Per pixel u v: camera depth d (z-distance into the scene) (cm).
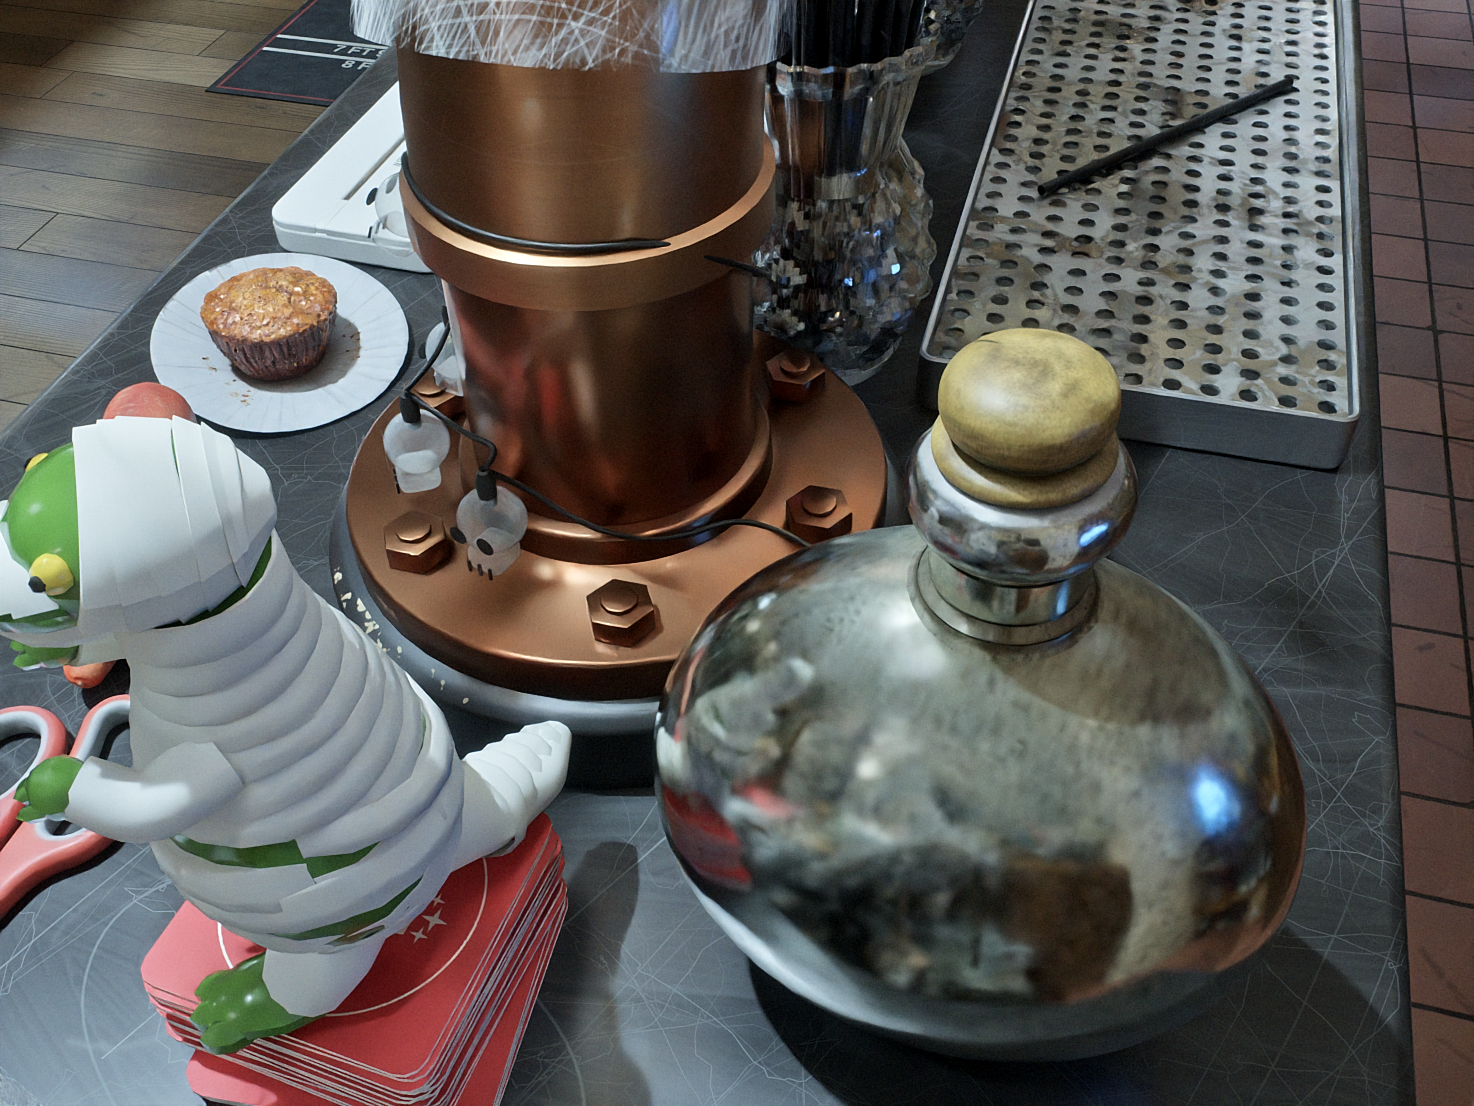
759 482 54.1
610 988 46.5
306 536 61.9
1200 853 33.9
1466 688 197.4
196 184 300.5
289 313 67.4
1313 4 91.5
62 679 56.4
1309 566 59.5
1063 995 35.7
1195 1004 37.3
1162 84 84.2
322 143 86.5
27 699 55.7
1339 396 63.2
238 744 33.4
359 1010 41.3
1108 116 81.6
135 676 33.3
